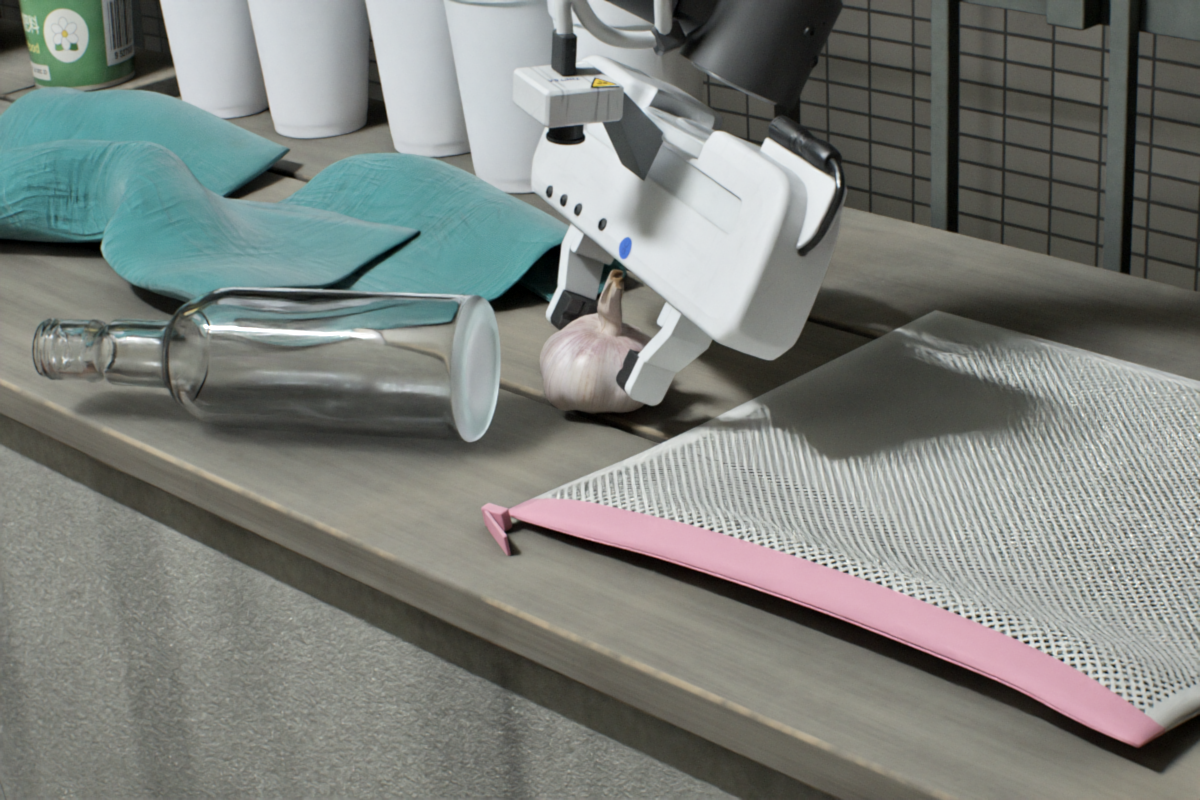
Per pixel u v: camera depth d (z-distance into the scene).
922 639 0.742
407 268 1.151
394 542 0.867
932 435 0.935
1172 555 0.823
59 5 1.532
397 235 1.180
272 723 1.000
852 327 1.062
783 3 0.908
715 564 0.804
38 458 1.083
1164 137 3.574
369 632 0.917
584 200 0.983
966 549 0.834
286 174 1.351
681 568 0.835
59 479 1.074
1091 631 0.752
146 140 1.326
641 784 0.819
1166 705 0.702
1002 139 3.812
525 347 1.054
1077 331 1.041
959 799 0.681
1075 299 1.081
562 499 0.870
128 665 1.085
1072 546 0.833
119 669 1.094
